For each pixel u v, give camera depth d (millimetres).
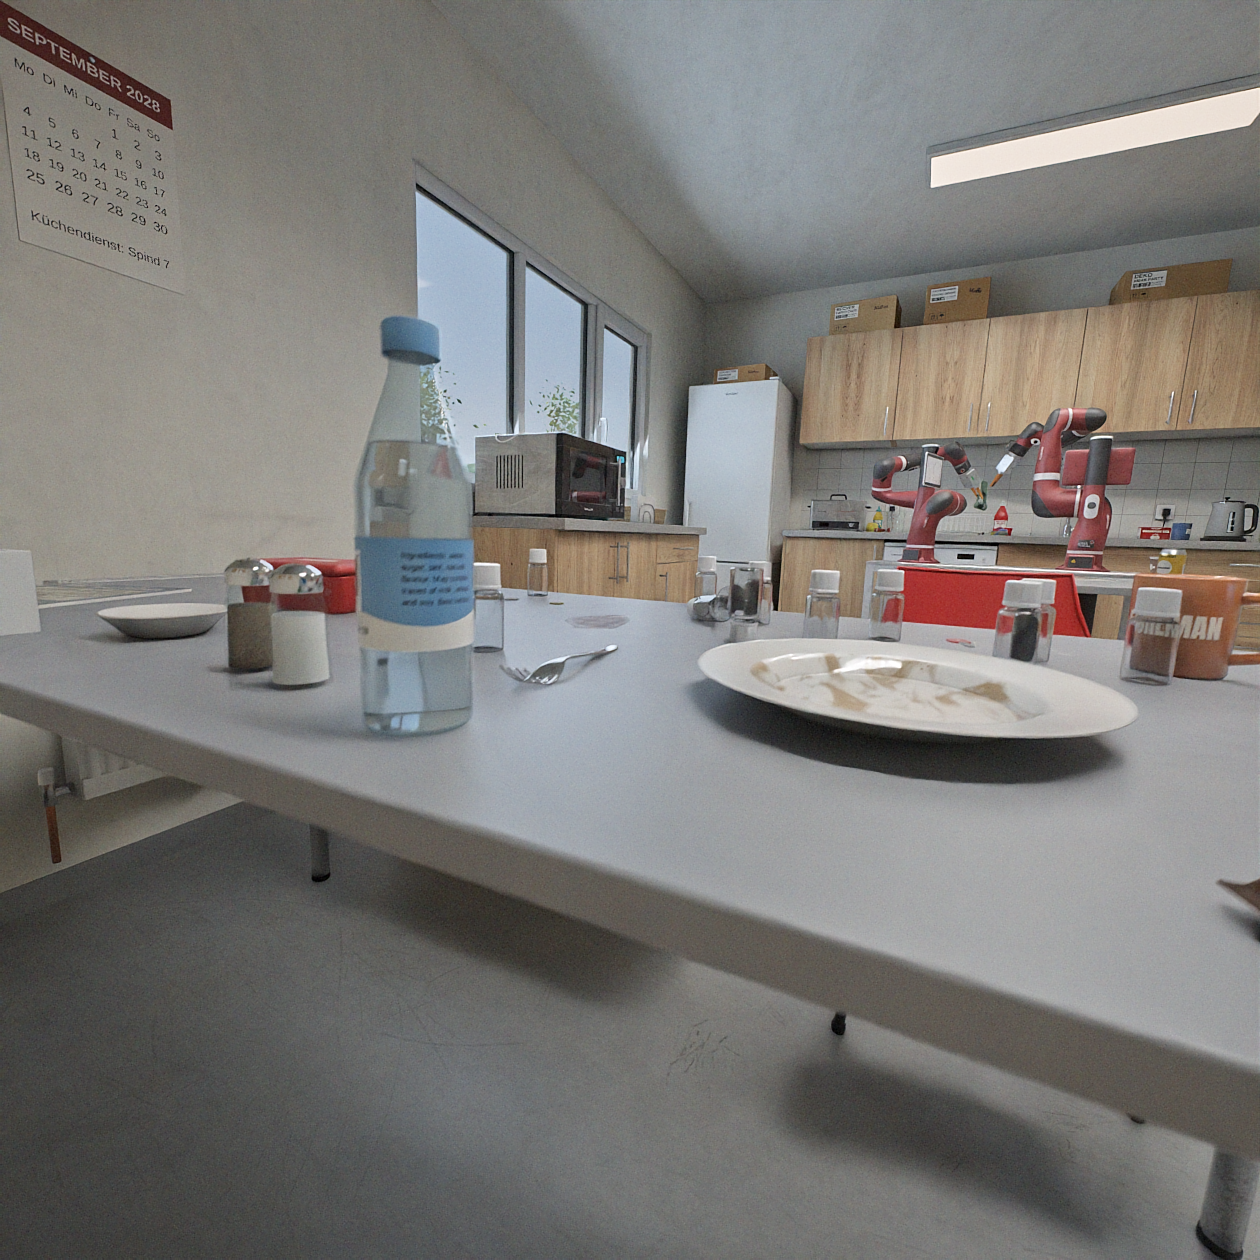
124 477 1386
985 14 2007
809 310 4291
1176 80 2262
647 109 2509
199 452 1522
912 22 2047
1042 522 3836
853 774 304
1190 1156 864
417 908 1367
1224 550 3045
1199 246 3365
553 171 2720
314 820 281
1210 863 228
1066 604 1227
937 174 2822
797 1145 861
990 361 3584
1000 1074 987
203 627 607
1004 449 3876
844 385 3949
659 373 3947
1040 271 3689
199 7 1429
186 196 1443
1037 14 2001
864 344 3868
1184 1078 145
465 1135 860
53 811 1274
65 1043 988
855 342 3889
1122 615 2896
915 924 186
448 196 2224
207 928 1277
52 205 1229
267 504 1692
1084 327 3372
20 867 1288
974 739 346
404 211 2012
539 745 330
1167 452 3528
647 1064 985
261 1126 863
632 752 324
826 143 2688
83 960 1174
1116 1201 801
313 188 1723
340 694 416
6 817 1259
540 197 2654
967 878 213
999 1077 982
